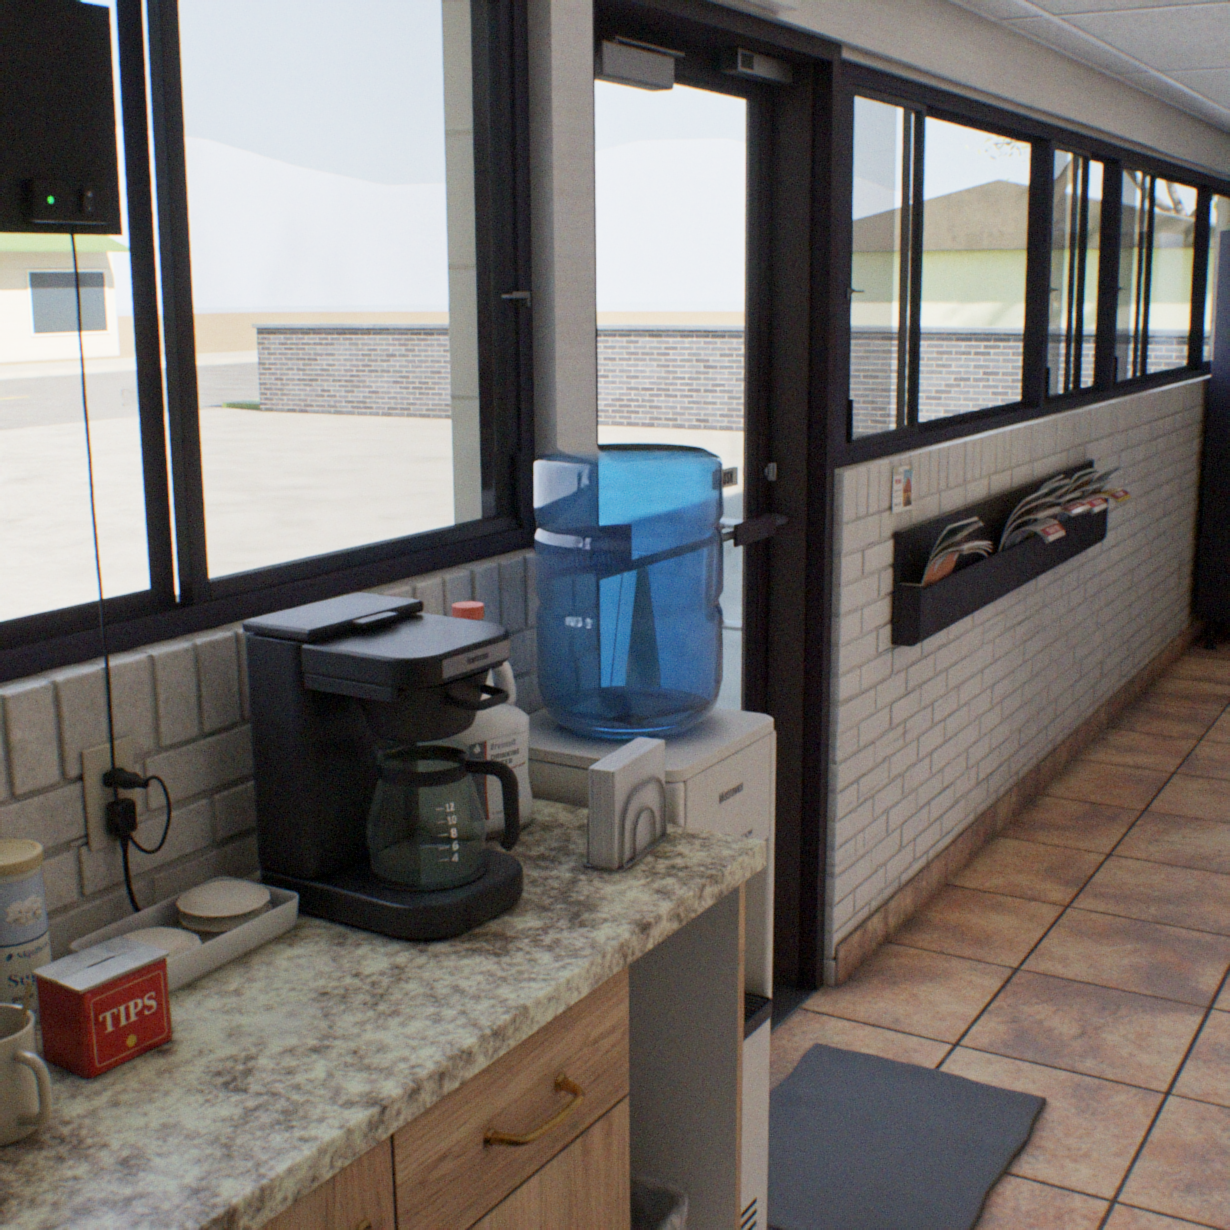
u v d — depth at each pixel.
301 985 1.611
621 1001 1.743
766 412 3.419
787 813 3.585
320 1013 1.547
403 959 1.673
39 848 1.517
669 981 2.108
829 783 3.581
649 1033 2.140
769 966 2.421
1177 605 6.786
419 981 1.619
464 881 1.765
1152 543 6.222
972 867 4.418
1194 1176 2.855
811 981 3.643
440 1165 1.468
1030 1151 2.953
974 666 4.371
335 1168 1.322
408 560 2.204
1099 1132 3.015
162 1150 1.297
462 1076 1.475
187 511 1.843
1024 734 4.872
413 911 1.702
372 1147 1.365
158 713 1.777
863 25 3.286
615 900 1.831
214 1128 1.332
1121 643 5.947
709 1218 2.144
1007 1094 3.146
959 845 4.370
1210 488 6.882
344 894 1.747
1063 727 5.287
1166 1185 2.829
